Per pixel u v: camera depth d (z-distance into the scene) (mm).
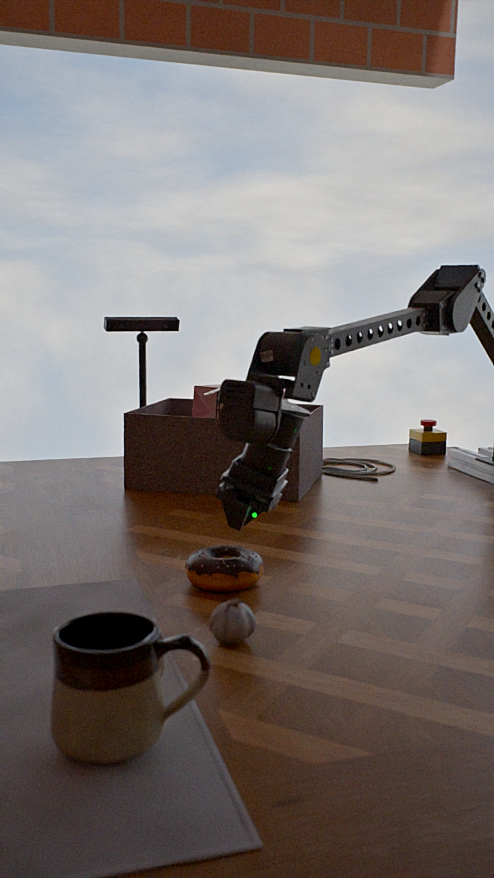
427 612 1001
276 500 1067
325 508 1482
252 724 736
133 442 1588
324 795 633
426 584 1098
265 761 678
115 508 1463
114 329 1816
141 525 1358
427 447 1988
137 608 997
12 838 577
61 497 1536
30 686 798
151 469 1588
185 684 805
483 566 1175
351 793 636
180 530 1333
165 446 1571
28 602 1012
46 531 1318
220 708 763
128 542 1265
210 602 1024
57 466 1807
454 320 1291
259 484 1023
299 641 913
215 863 556
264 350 1037
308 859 562
